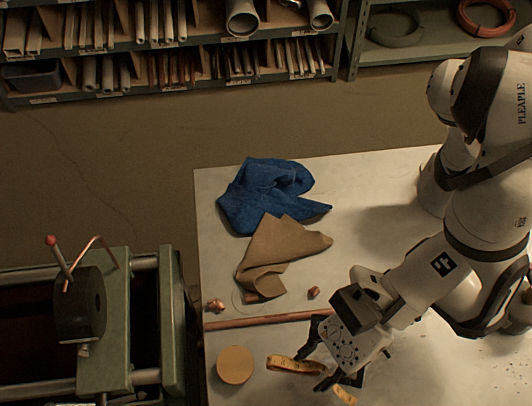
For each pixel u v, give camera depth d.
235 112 2.468
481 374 1.093
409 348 1.118
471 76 0.660
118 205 2.244
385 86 2.537
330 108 2.478
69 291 0.999
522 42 0.724
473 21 2.567
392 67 2.592
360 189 1.296
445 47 2.490
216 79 2.426
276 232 1.226
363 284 0.894
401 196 1.286
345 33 2.533
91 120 2.449
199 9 2.271
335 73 2.493
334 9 2.241
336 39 2.322
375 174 1.315
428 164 1.259
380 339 0.924
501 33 2.491
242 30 2.208
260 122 2.441
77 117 2.457
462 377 1.091
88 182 2.296
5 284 1.199
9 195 2.268
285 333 1.133
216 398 1.073
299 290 1.178
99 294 1.079
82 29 2.197
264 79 2.472
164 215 2.222
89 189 2.280
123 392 1.092
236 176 1.306
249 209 1.222
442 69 0.981
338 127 2.427
